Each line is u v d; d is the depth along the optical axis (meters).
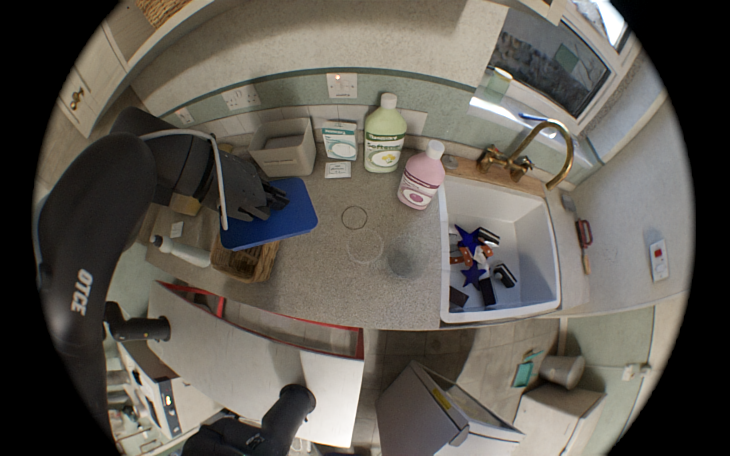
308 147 0.526
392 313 0.454
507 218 0.789
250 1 0.164
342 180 0.593
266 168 0.545
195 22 0.097
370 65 0.380
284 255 0.505
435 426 0.432
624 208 0.257
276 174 0.581
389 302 0.464
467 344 1.164
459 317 0.453
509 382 0.981
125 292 0.509
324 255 0.507
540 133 0.427
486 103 0.447
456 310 0.544
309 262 0.500
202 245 0.509
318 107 0.520
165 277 0.931
